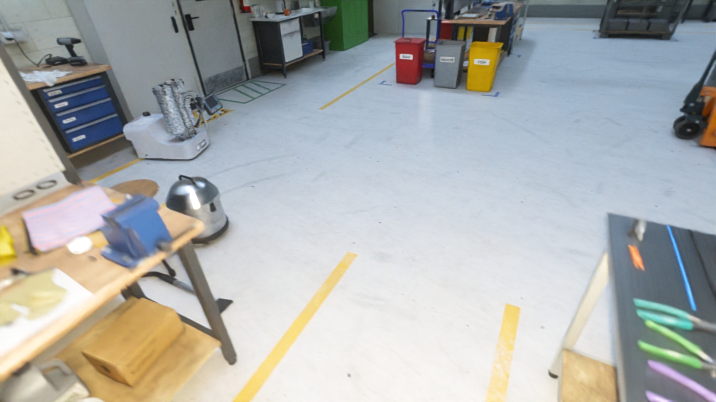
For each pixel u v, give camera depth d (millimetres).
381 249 2442
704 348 808
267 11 5938
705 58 6002
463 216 2712
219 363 1795
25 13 3417
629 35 7752
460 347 1814
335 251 2444
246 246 2524
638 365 781
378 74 6070
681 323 848
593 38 7671
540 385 1644
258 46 6016
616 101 4564
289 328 1947
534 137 3798
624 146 3545
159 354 1599
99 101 3482
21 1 3375
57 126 3250
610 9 7354
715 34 7432
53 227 1279
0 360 876
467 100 4830
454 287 2140
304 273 2284
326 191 3080
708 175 3049
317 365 1764
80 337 1711
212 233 2507
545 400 1589
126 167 3594
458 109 4567
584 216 2655
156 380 1518
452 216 2717
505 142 3728
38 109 1398
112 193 1499
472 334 1873
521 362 1737
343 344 1854
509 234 2520
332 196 3012
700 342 821
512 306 2010
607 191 2912
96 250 1200
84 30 3776
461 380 1675
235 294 2163
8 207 1440
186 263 1382
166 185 3271
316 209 2864
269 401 1631
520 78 5549
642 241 1102
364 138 3952
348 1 7392
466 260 2323
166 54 4405
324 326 1949
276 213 2840
